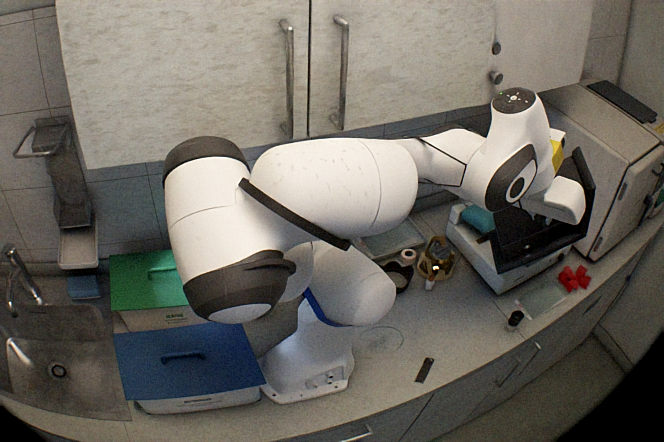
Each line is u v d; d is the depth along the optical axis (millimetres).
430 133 693
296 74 690
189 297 420
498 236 880
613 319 1461
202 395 681
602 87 1338
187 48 620
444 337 925
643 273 1332
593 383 1223
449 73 788
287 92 656
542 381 1415
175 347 782
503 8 853
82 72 580
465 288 1070
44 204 971
